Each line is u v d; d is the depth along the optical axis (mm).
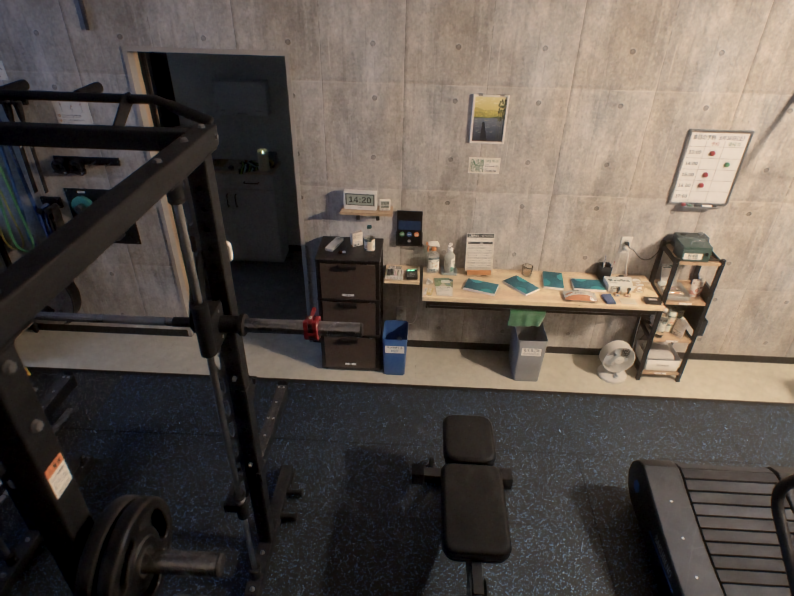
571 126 3222
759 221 3483
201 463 3186
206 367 3902
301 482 3087
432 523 2885
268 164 4680
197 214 1756
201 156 1631
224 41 3065
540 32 2964
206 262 1851
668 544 2485
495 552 2262
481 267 3661
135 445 3290
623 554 2760
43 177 3499
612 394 3748
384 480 3110
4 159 3451
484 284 3550
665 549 2481
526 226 3579
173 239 3803
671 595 2409
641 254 3647
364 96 3188
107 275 3943
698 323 3597
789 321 3872
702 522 2568
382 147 3344
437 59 3061
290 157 4901
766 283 3719
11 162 3514
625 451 3325
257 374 3849
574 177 3387
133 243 3783
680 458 3289
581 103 3151
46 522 1058
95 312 4126
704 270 3689
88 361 3933
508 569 2681
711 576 2382
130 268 3901
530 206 3503
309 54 3080
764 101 3099
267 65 4493
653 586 2625
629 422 3530
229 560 2692
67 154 3467
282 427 3434
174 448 3276
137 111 3291
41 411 975
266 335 4233
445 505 2441
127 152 3440
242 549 2742
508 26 2956
